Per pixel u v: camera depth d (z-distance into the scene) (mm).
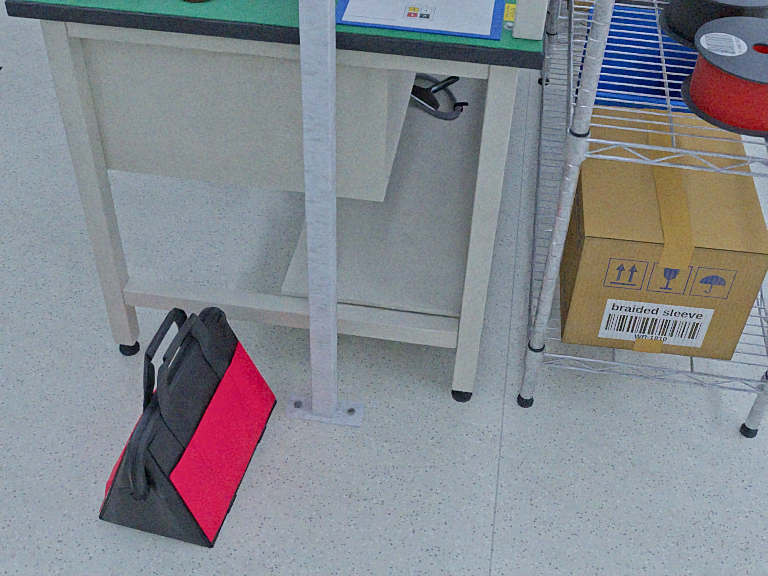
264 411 1697
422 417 1746
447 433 1720
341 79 1394
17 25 2787
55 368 1808
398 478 1645
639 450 1703
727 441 1723
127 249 2065
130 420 1721
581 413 1763
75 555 1517
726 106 1380
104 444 1680
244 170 1536
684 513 1607
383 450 1688
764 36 1417
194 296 1704
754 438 1730
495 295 1991
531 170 2320
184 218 2149
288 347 1865
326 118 1293
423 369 1833
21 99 2493
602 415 1760
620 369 1846
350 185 1523
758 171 2346
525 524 1584
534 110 2520
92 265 2024
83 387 1775
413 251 1793
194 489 1485
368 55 1314
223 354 1601
